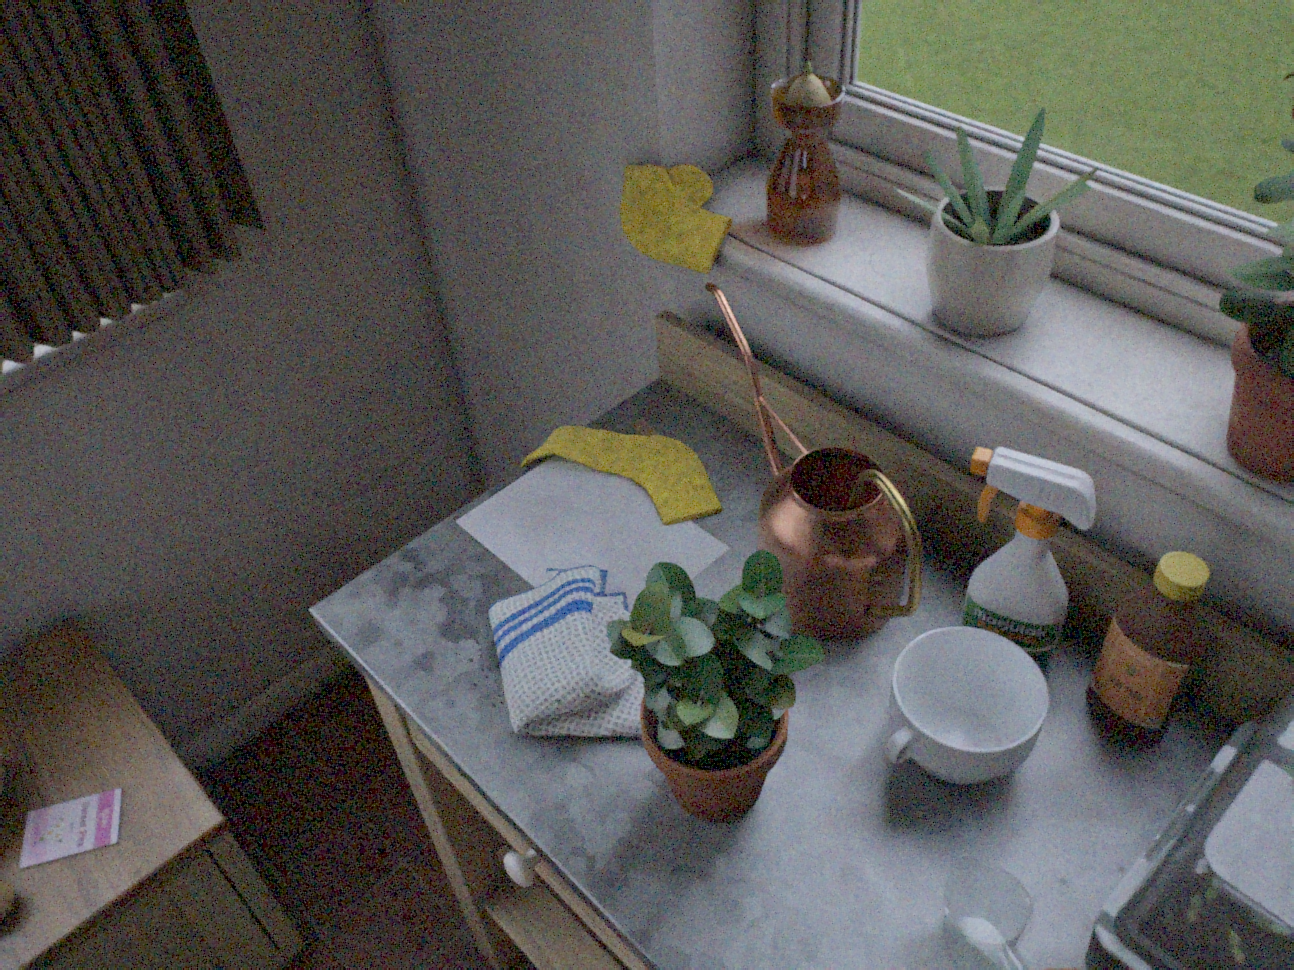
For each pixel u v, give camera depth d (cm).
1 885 122.7
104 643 164.3
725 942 82.2
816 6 111.7
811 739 94.1
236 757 191.0
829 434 112.0
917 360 101.0
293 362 163.8
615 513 115.0
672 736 83.0
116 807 132.6
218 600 175.6
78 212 121.3
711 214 114.7
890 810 88.9
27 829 131.2
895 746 85.0
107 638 164.2
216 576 173.0
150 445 153.7
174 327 147.7
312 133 148.2
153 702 176.3
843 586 96.0
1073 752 91.5
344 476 181.7
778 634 78.0
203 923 140.6
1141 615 83.7
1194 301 96.9
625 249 131.2
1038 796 88.9
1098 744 91.9
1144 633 83.9
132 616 165.5
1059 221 104.2
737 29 115.9
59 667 149.0
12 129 113.3
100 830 130.5
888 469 108.0
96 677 147.3
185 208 129.5
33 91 113.2
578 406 161.6
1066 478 83.3
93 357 141.8
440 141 150.3
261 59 138.5
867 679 98.1
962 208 95.0
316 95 146.0
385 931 167.0
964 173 94.7
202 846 130.3
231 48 135.2
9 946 121.3
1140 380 94.1
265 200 148.1
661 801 90.9
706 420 124.5
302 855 176.9
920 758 86.7
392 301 171.3
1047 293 103.8
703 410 125.8
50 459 144.4
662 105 113.5
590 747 95.0
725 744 80.6
